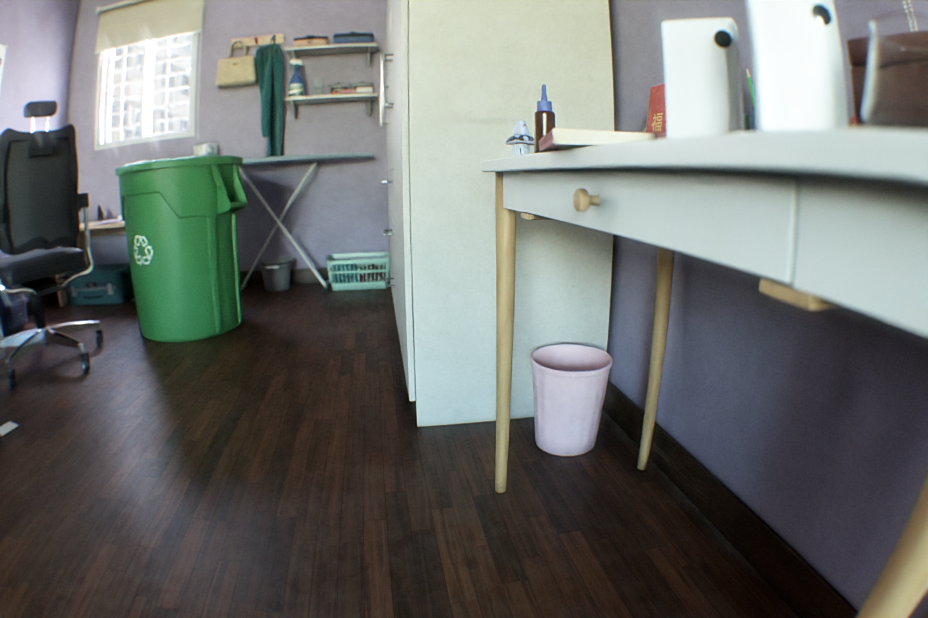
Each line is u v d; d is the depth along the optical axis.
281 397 1.646
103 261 3.266
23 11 2.025
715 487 0.929
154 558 0.799
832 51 0.241
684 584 0.757
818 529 0.612
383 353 2.096
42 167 1.580
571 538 0.942
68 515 0.854
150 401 1.540
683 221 0.382
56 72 2.690
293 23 3.157
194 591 0.734
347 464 1.247
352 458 1.278
